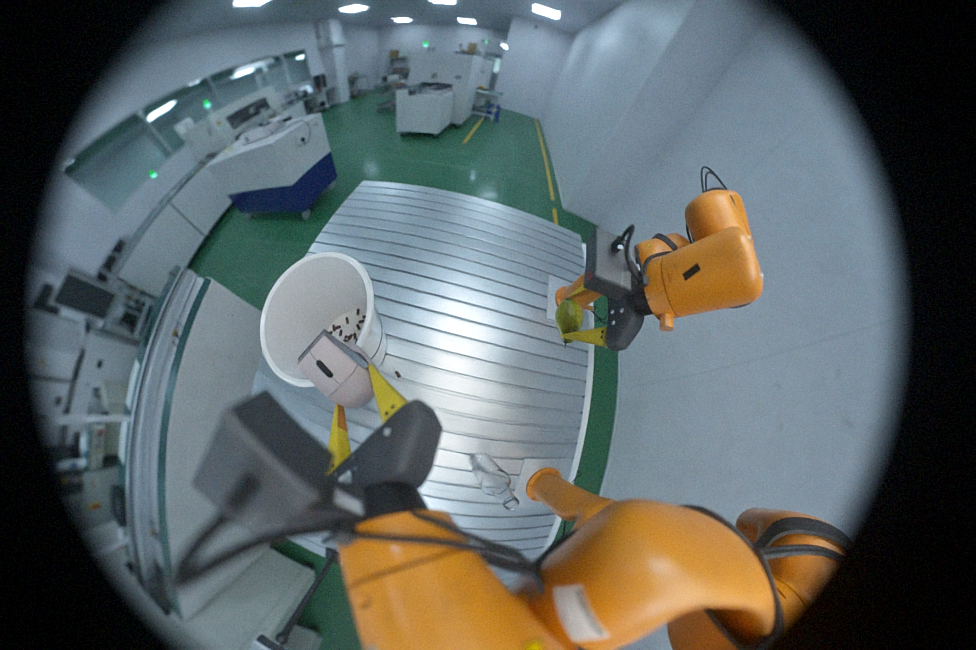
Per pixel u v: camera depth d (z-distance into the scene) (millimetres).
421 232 724
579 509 267
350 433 465
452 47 3281
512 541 398
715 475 356
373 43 2609
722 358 579
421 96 1747
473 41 2979
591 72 1167
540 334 658
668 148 886
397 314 606
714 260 85
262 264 1361
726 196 75
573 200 2067
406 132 2538
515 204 2068
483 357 604
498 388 579
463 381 572
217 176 740
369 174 1962
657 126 783
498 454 511
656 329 1228
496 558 70
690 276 113
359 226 705
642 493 772
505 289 693
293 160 984
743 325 457
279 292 323
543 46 1894
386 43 2830
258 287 1283
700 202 103
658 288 154
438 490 448
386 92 2587
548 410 588
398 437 116
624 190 1635
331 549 282
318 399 477
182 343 292
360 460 113
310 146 1070
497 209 837
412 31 2464
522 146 2853
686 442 653
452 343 604
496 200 2038
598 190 1797
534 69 2655
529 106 3913
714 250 84
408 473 101
